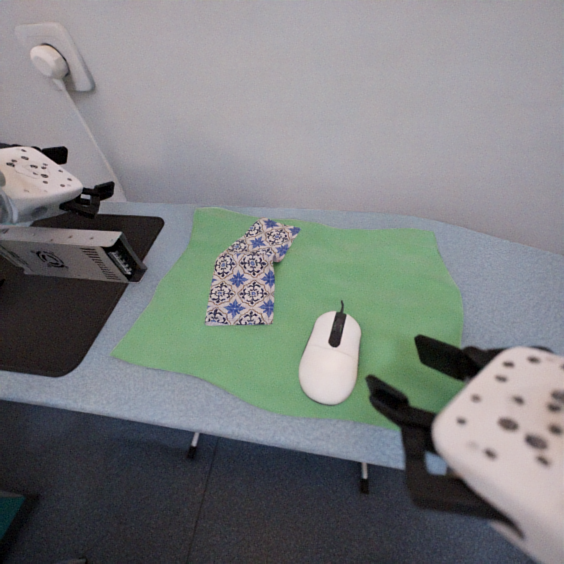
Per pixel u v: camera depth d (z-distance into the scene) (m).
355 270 0.413
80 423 1.134
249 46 0.388
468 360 0.218
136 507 0.953
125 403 0.318
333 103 0.427
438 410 0.289
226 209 0.523
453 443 0.151
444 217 0.555
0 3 0.401
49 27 0.402
